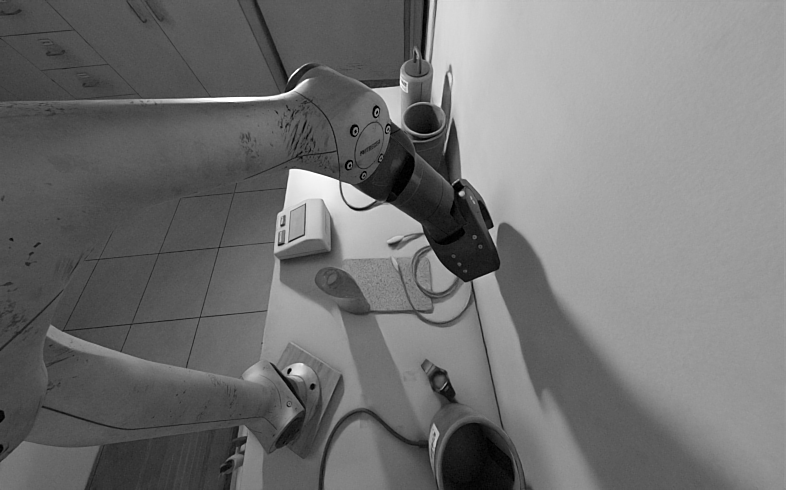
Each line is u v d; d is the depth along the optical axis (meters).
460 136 0.560
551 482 0.298
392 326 0.517
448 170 0.697
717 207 0.127
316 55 1.679
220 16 1.331
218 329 1.267
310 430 0.433
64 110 0.079
